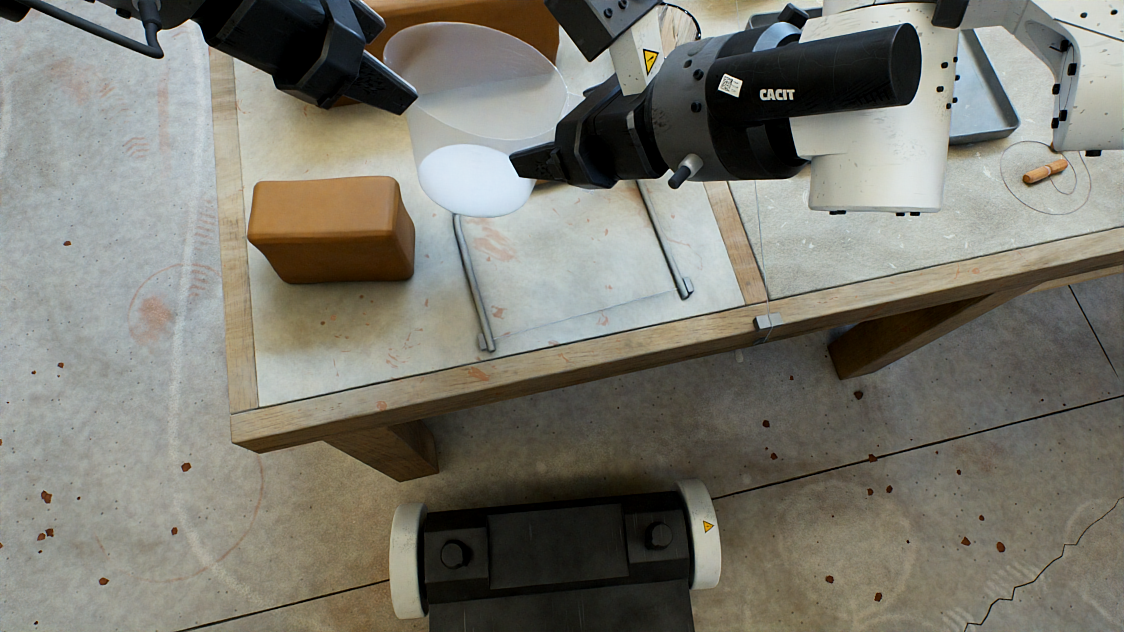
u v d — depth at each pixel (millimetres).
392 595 1106
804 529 1357
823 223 766
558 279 722
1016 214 785
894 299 739
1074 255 771
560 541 1142
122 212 1528
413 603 1115
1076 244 777
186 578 1262
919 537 1364
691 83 377
